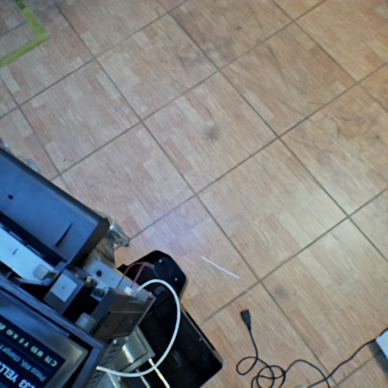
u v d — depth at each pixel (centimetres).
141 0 172.2
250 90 152.3
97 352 34.7
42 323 36.7
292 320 124.6
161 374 123.4
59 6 176.2
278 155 142.6
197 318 127.8
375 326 121.5
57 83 163.0
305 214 134.8
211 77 156.0
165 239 137.3
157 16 168.5
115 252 137.7
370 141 140.5
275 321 125.0
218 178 142.3
